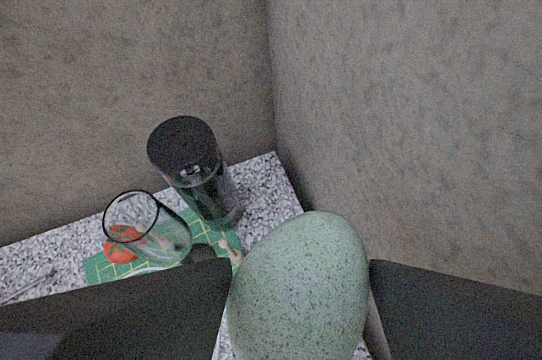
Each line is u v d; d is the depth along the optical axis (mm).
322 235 105
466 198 142
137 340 51
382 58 167
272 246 110
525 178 109
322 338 95
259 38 380
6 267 461
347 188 298
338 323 97
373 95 190
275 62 395
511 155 112
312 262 100
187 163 270
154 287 63
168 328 64
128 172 514
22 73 309
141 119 423
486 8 101
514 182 114
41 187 466
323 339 95
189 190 306
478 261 150
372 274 113
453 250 166
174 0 303
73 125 388
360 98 208
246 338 102
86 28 295
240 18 347
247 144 576
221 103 455
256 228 465
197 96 425
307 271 99
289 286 98
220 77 411
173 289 66
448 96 131
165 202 499
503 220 126
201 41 353
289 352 95
